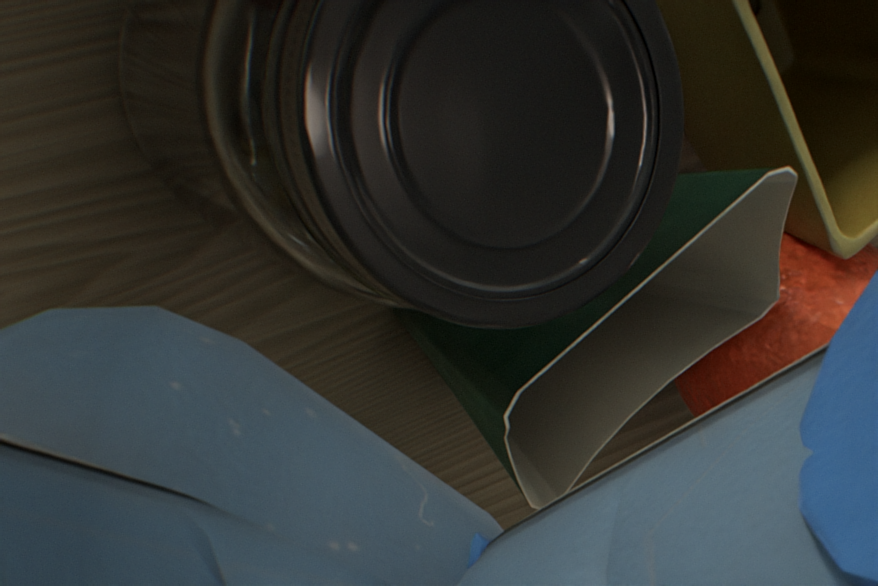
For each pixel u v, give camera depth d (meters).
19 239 0.292
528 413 0.350
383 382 0.359
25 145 0.286
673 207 0.287
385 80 0.190
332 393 0.351
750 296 0.339
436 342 0.306
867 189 0.347
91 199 0.298
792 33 0.392
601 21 0.207
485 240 0.209
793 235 0.347
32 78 0.283
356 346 0.350
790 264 0.343
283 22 0.190
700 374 0.354
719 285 0.346
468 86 0.198
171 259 0.313
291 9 0.189
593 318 0.263
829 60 0.393
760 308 0.336
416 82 0.193
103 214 0.301
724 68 0.311
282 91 0.188
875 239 0.452
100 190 0.299
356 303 0.346
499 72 0.200
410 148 0.196
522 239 0.213
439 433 0.375
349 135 0.190
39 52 0.282
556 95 0.207
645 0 0.209
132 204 0.304
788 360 0.339
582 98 0.210
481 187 0.205
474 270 0.210
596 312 0.264
